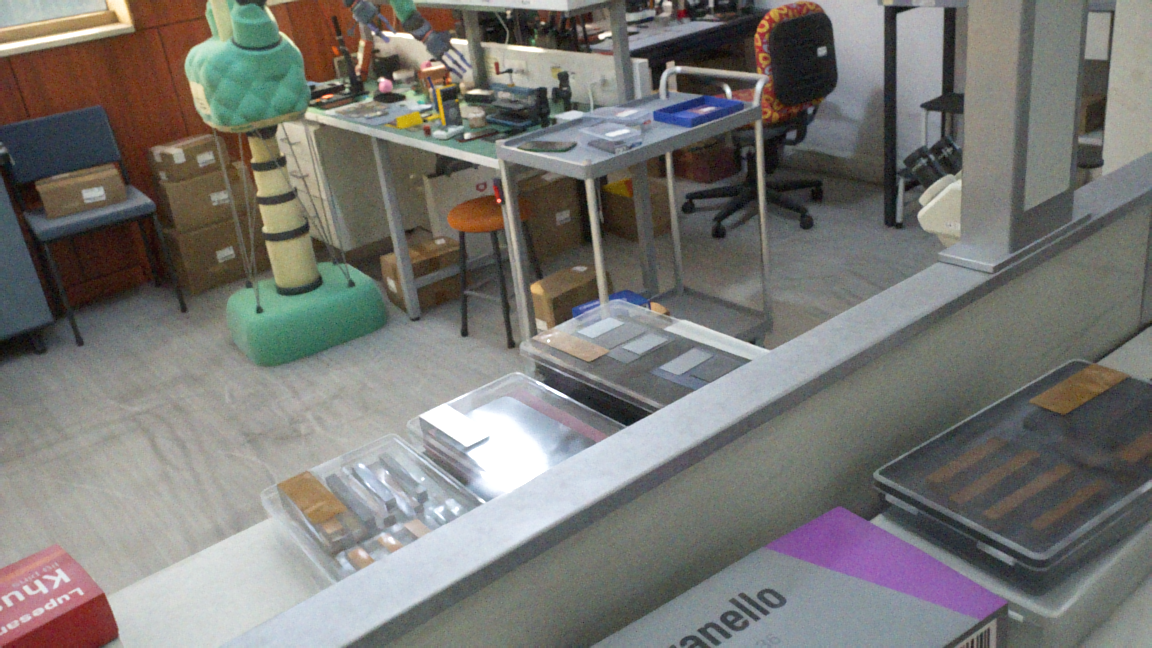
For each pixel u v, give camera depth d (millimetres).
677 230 3473
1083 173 1391
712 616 453
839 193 4745
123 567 2782
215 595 659
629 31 4789
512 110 3428
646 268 3615
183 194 4507
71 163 4389
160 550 2831
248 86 3528
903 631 431
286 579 664
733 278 4015
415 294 3995
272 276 4693
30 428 3607
